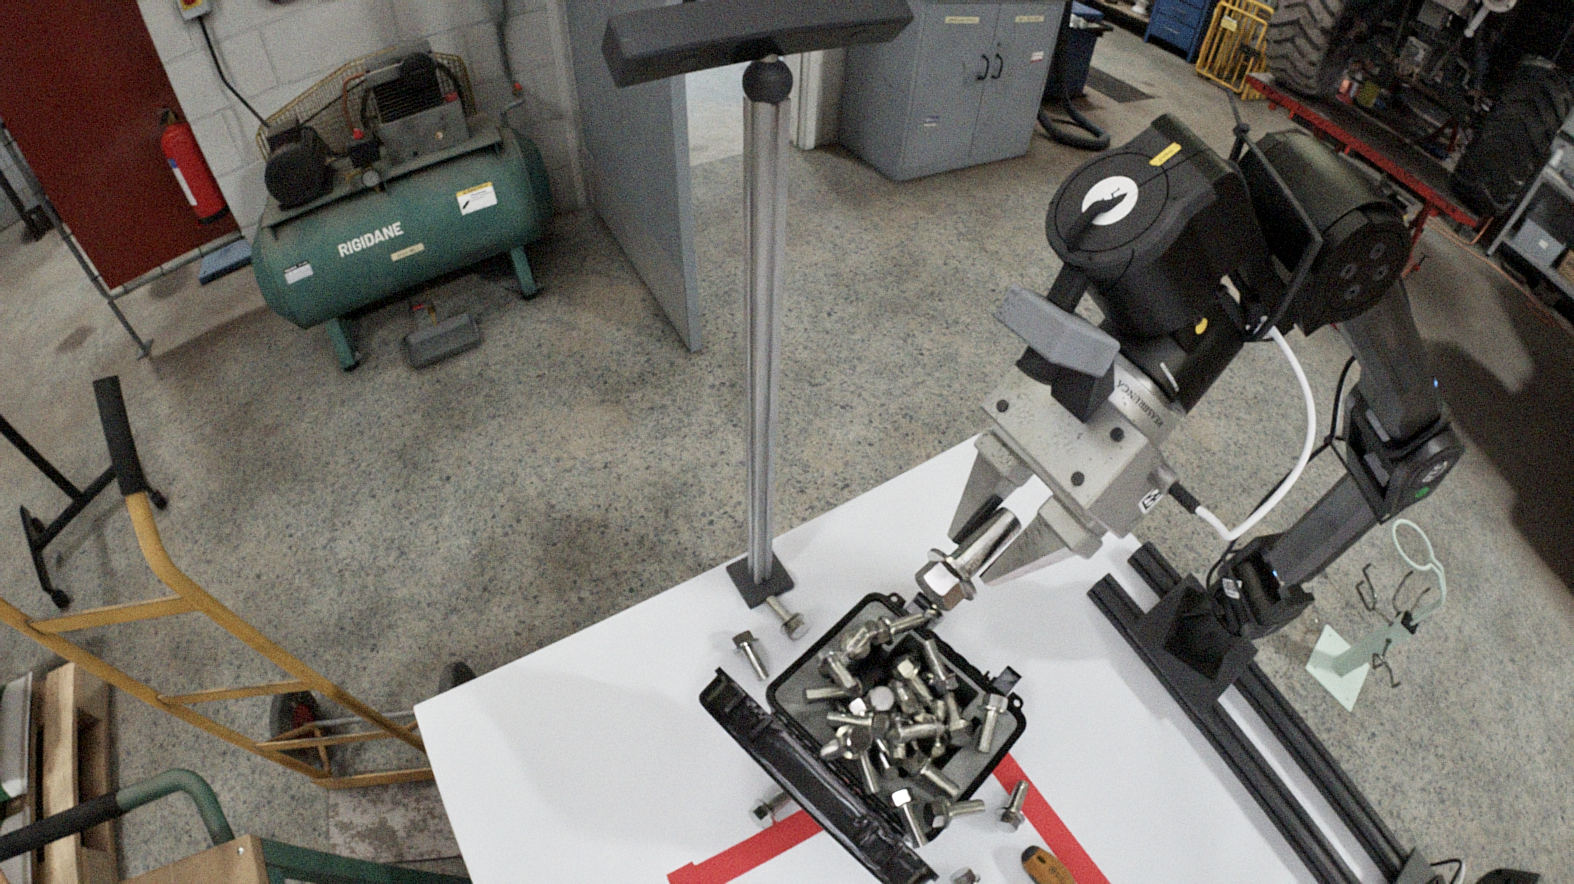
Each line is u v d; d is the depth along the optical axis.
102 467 1.696
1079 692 0.673
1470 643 1.438
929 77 2.518
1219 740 0.607
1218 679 0.639
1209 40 4.547
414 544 1.620
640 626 0.714
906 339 2.194
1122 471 0.242
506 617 1.510
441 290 2.313
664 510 1.733
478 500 1.723
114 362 2.049
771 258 0.409
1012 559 0.287
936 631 0.722
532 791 0.587
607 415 1.935
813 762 0.408
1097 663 0.695
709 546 1.669
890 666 0.623
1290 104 2.176
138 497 0.497
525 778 0.595
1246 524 0.220
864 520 0.815
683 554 1.651
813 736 0.583
